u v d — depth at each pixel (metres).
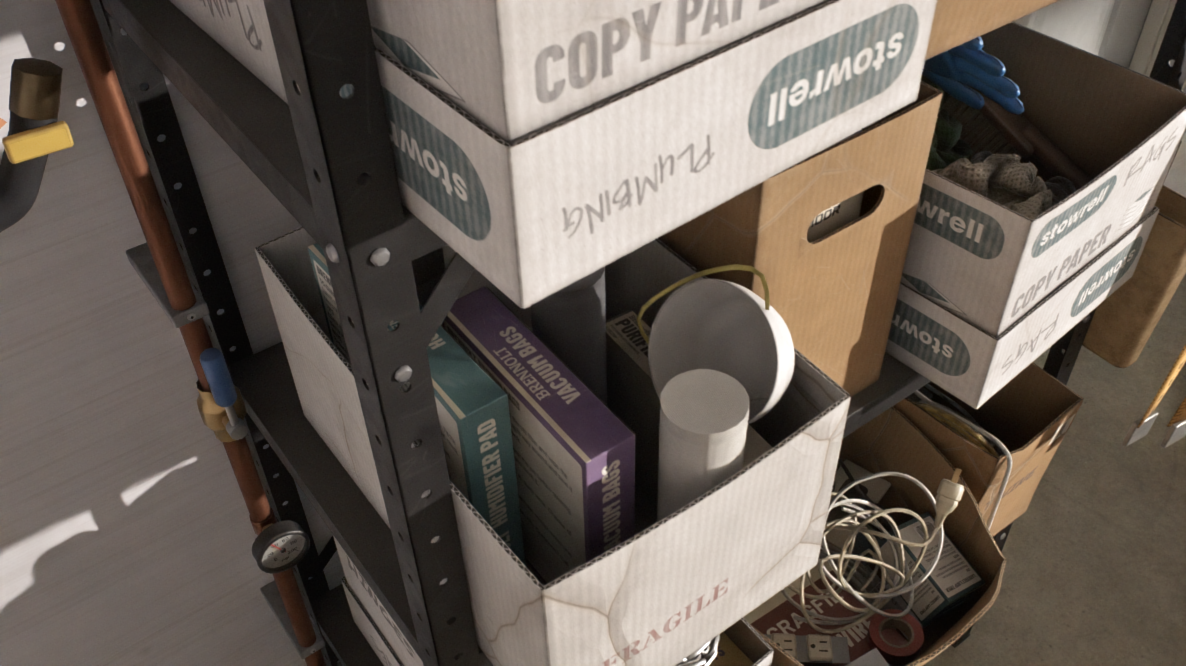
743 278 0.892
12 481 1.095
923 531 1.388
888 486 1.456
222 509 1.292
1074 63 1.168
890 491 1.470
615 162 0.531
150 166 0.981
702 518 0.771
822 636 1.271
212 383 0.990
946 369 1.103
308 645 1.343
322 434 1.071
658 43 0.514
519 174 0.494
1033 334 1.097
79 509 1.165
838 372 1.064
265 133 0.667
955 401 1.573
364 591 1.299
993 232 0.983
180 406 1.171
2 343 1.008
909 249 1.071
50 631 1.234
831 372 1.055
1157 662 1.819
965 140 1.269
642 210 0.565
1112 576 1.941
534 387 0.809
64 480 1.133
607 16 0.484
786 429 0.911
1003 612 1.892
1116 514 2.037
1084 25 2.112
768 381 0.870
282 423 1.104
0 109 0.894
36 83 0.782
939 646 1.215
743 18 0.543
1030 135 1.215
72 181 0.964
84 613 1.250
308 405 1.066
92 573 1.225
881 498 1.490
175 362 1.136
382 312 0.632
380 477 0.760
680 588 0.819
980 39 1.048
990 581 1.367
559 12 0.465
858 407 1.105
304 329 0.924
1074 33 2.106
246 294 1.143
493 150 0.492
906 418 1.397
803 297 0.943
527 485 0.877
